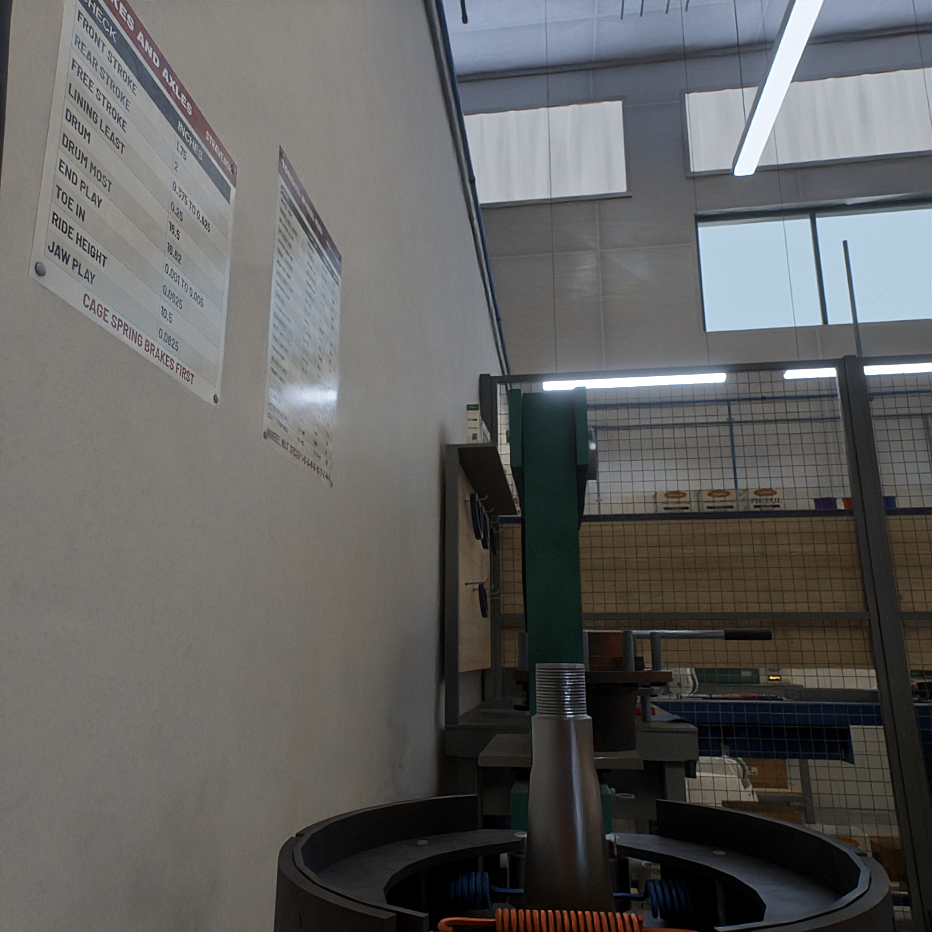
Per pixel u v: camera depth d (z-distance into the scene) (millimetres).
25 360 527
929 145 6916
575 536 1426
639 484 6523
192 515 755
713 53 7411
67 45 588
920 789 3068
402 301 1856
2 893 494
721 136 7208
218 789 795
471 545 2733
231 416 853
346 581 1289
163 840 686
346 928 395
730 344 6719
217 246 833
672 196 7136
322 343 1198
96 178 617
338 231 1313
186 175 768
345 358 1328
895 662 3180
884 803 5720
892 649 3193
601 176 7272
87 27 615
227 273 856
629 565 3497
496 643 3413
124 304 649
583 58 7519
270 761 935
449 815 693
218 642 803
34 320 537
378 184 1637
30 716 522
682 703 3269
